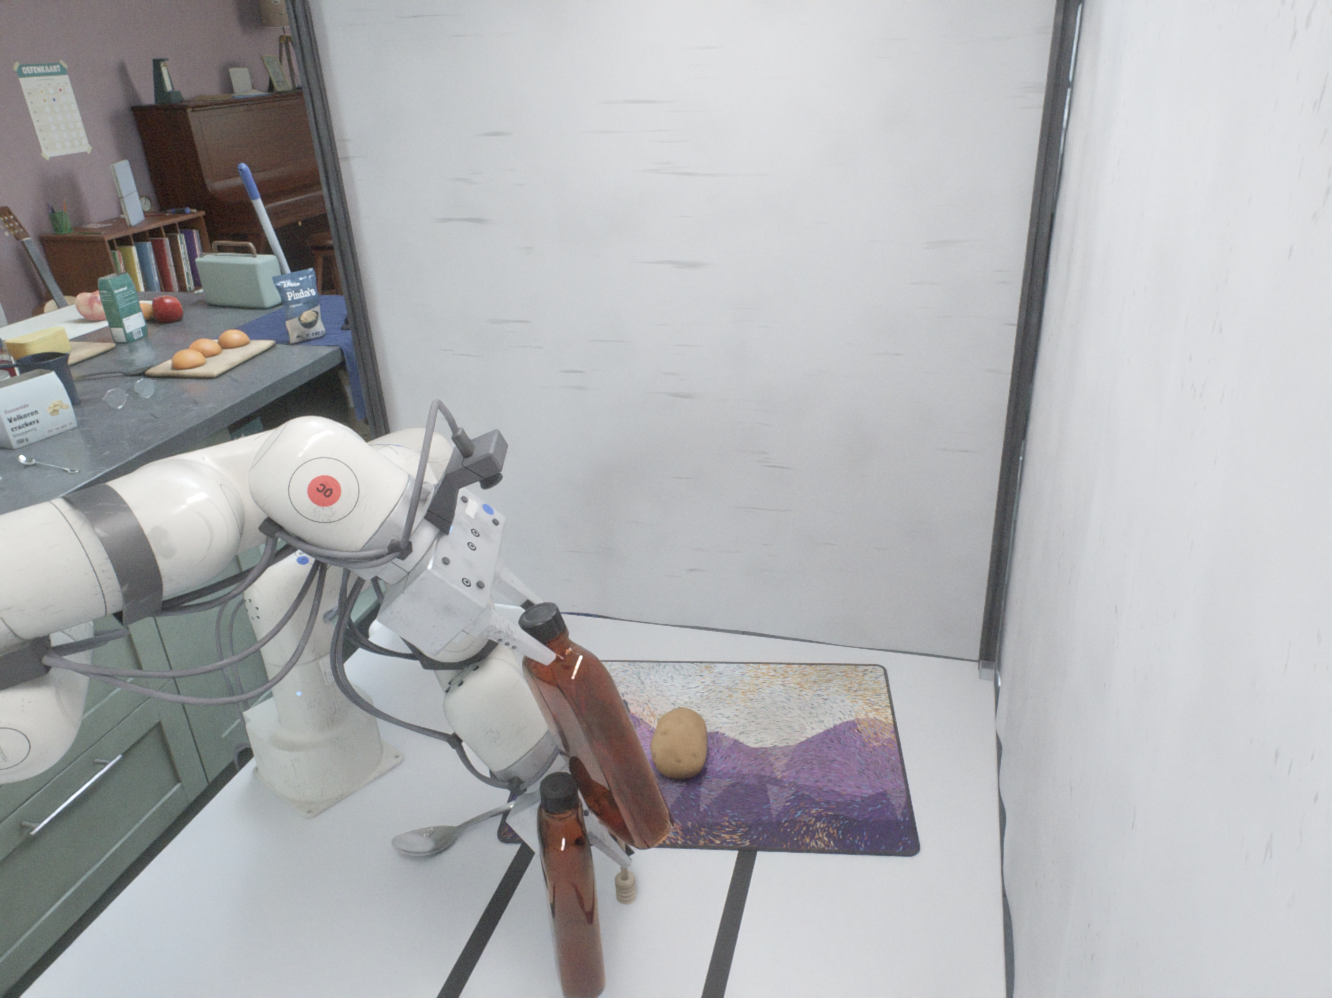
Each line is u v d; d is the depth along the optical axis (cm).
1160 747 40.6
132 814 192.9
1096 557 59.0
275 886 100.1
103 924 96.9
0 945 167.0
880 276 110.9
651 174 113.1
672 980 88.1
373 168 122.0
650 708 122.9
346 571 86.5
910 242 108.6
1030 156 101.8
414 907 96.8
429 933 93.9
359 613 269.7
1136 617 47.0
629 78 109.1
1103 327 66.1
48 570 57.6
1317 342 27.7
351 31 115.2
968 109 101.6
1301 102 30.7
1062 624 74.3
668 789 109.7
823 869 98.8
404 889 98.9
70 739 62.9
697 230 114.7
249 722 112.4
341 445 63.1
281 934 94.7
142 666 191.3
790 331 117.0
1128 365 53.9
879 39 100.6
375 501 63.7
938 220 107.0
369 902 97.6
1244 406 32.9
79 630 69.1
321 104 118.1
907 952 89.7
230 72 601.8
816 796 107.7
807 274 113.4
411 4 112.1
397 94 116.9
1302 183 29.3
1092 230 73.3
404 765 115.7
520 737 86.5
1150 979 40.0
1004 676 112.9
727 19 104.1
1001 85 99.9
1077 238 81.0
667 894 96.8
